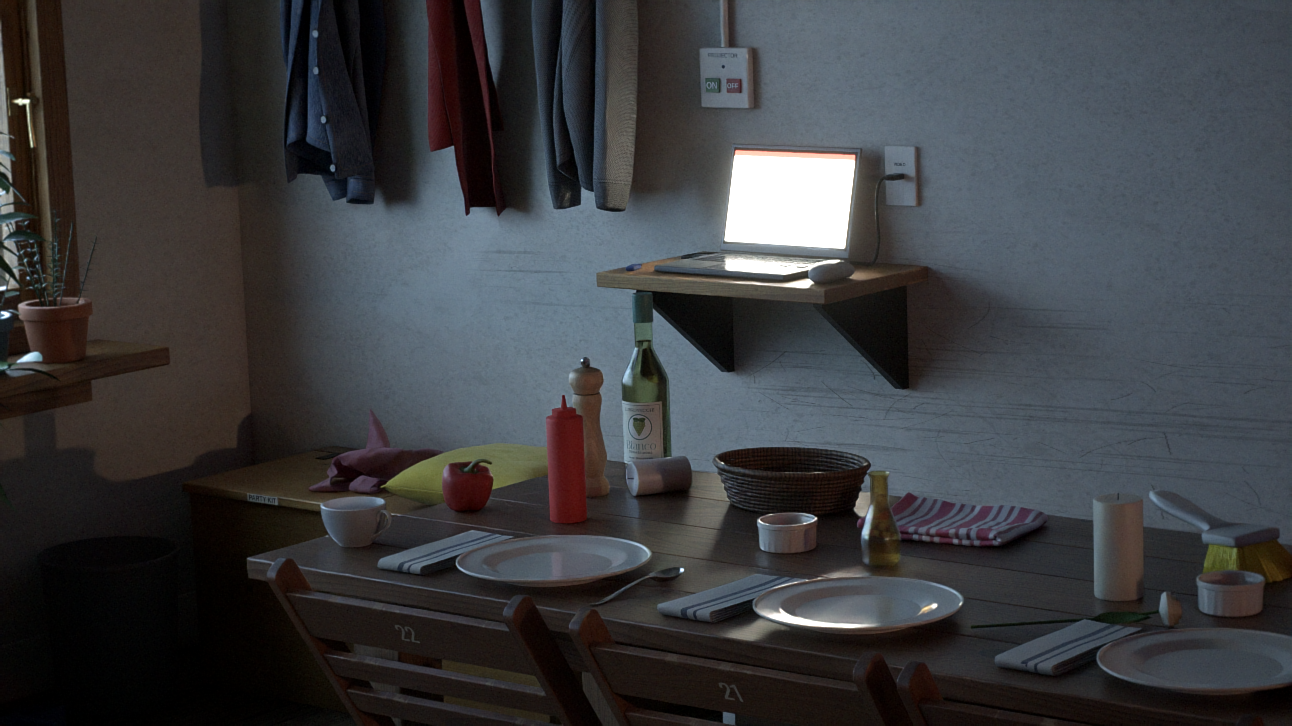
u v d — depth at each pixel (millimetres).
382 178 6606
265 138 6816
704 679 3671
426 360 6607
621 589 4056
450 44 6267
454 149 6311
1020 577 4078
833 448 5949
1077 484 5608
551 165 6095
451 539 4377
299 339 6846
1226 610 3827
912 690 3446
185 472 6838
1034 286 5601
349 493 6298
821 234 5795
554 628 4008
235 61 6839
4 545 6446
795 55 5862
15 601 6481
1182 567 4101
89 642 6282
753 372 6045
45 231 6494
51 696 6507
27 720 6133
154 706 6353
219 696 6459
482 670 6032
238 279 6921
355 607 4017
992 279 5657
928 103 5686
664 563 4233
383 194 6612
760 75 5922
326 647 4167
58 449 6542
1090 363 5551
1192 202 5369
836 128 5827
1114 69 5426
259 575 4353
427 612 3941
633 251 6192
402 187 6573
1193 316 5402
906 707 3468
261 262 6885
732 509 4565
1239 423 5377
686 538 4383
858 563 4191
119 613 6270
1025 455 5670
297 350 6855
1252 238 5305
